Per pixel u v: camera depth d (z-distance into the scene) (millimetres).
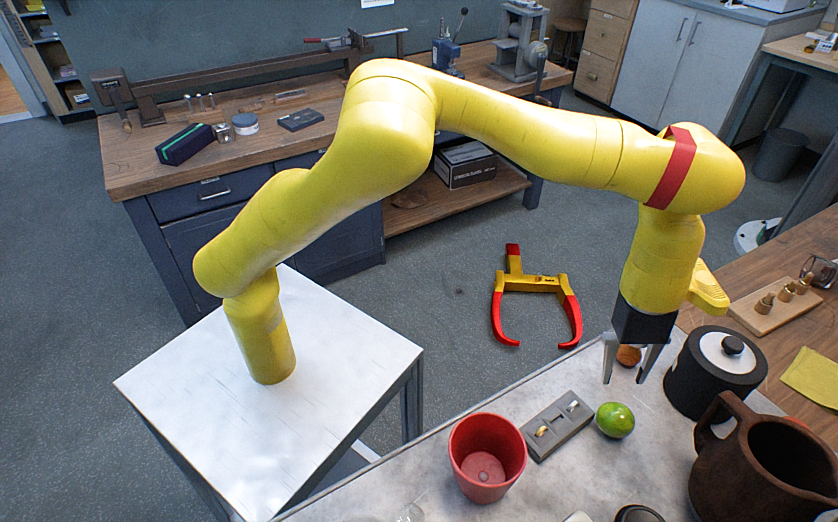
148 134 1726
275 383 898
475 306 2165
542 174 459
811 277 939
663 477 702
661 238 500
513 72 2150
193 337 983
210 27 1875
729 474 577
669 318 574
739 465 562
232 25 1911
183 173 1547
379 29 2238
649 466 714
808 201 2012
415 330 2057
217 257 653
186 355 948
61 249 2454
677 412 782
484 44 2515
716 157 423
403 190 2472
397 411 1764
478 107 447
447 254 2438
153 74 1867
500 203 2785
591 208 2751
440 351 1973
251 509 730
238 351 956
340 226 2062
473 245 2493
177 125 1782
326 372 919
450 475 702
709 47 2849
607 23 3408
